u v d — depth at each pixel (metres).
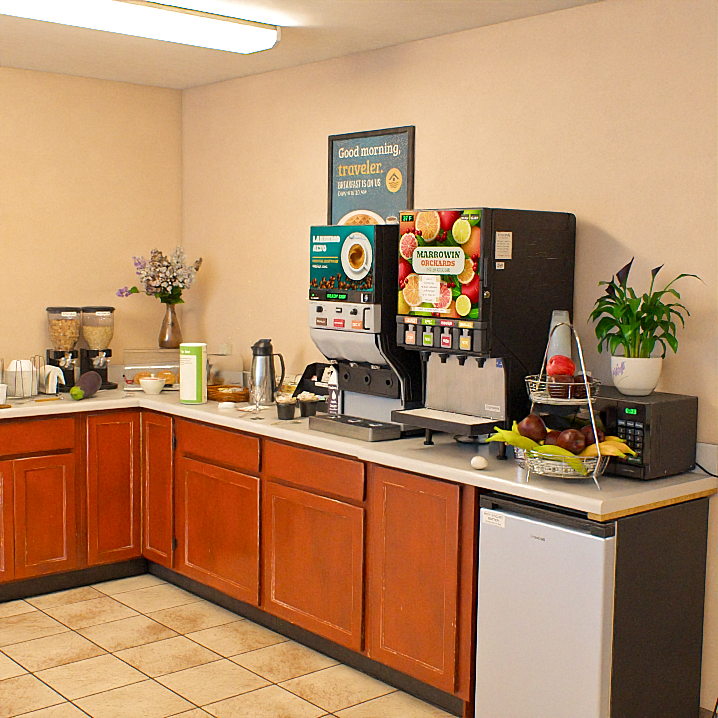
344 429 4.125
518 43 4.038
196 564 4.896
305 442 4.168
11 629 4.552
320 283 4.193
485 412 3.752
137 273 5.555
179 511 5.012
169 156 5.851
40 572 4.928
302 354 5.157
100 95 5.558
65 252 5.502
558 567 3.246
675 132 3.546
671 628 3.379
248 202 5.438
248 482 4.527
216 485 4.733
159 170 5.818
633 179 3.679
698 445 3.516
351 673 4.123
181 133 5.888
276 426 4.360
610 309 3.470
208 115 5.679
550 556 3.268
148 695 3.890
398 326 3.862
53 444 4.919
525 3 3.786
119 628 4.583
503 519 3.406
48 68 5.253
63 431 4.946
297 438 4.206
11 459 4.815
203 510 4.826
